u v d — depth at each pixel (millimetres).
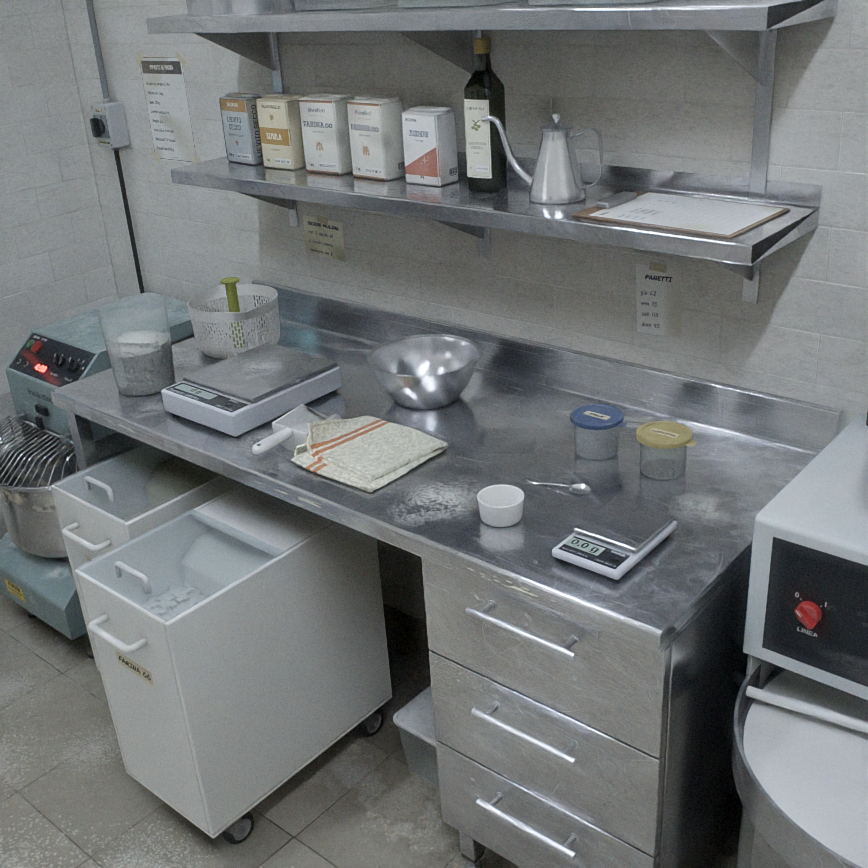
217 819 2182
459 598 1818
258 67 2639
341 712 2428
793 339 1950
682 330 2103
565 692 1725
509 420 2216
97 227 3384
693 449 2039
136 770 2334
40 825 2395
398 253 2555
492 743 1912
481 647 1828
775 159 1844
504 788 1939
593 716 1701
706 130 1910
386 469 1997
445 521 1842
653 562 1679
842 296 1856
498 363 2443
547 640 1653
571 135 1945
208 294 2763
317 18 2054
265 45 2547
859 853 1410
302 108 2336
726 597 1689
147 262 3312
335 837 2314
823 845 1376
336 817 2369
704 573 1641
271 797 2438
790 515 1557
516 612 1732
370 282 2660
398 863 2237
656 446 1893
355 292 2712
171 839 2335
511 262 2331
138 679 2130
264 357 2447
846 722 1603
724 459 1992
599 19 1654
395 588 3077
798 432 1992
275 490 2037
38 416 2868
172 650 1972
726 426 2094
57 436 2830
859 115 1720
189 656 2009
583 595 1607
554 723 1773
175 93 2897
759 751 1603
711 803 1896
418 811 2371
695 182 1959
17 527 2862
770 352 1991
